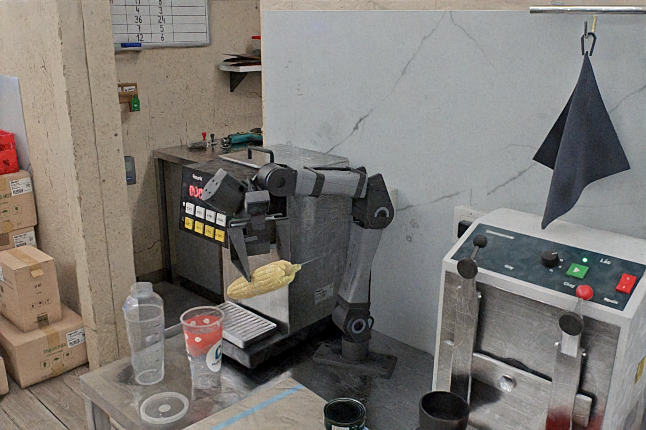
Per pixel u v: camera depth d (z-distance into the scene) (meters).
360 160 1.519
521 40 1.170
